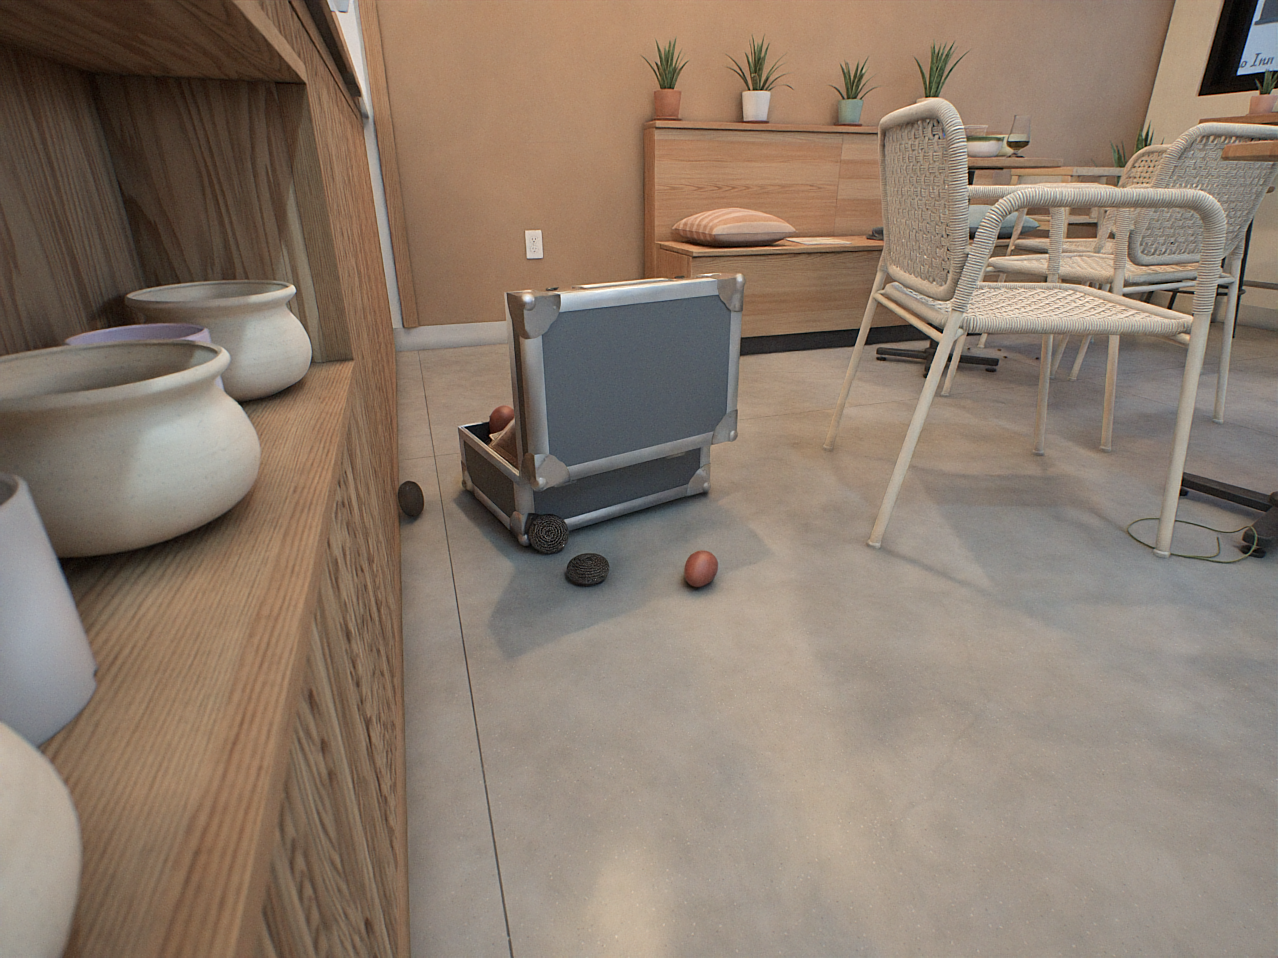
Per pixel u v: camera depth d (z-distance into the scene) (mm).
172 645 344
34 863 174
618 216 3026
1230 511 1527
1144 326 1208
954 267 1189
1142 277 1800
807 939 666
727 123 2876
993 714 946
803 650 1073
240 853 238
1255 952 655
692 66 2900
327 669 438
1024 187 1588
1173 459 1269
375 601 762
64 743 284
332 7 964
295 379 733
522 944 661
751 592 1224
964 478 1692
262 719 297
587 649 1075
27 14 442
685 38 2851
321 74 1014
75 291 611
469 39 2597
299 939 294
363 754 537
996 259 2159
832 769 857
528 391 1173
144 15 444
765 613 1165
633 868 734
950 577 1271
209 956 206
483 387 2419
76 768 272
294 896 289
